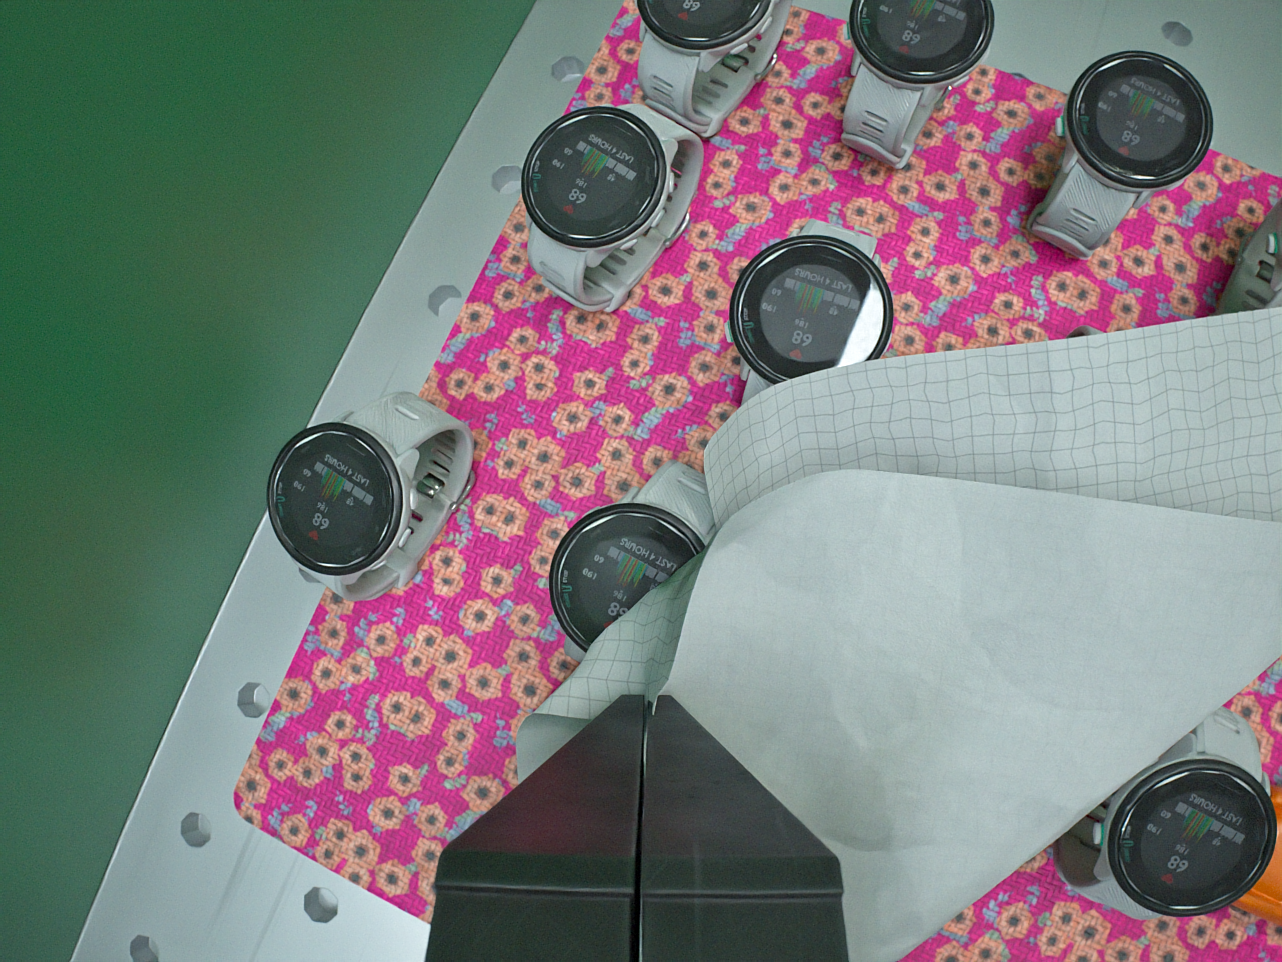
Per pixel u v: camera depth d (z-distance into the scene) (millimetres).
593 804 128
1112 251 276
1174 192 276
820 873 105
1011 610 184
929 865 200
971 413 214
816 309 224
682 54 258
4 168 157
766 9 244
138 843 289
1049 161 286
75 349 195
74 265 185
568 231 244
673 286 297
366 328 314
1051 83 293
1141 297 272
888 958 214
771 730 212
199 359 240
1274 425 201
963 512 186
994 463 215
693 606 212
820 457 233
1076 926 238
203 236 221
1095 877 220
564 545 221
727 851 110
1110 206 233
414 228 319
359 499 232
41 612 217
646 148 237
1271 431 201
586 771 144
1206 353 199
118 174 186
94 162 178
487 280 308
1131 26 293
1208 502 204
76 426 205
